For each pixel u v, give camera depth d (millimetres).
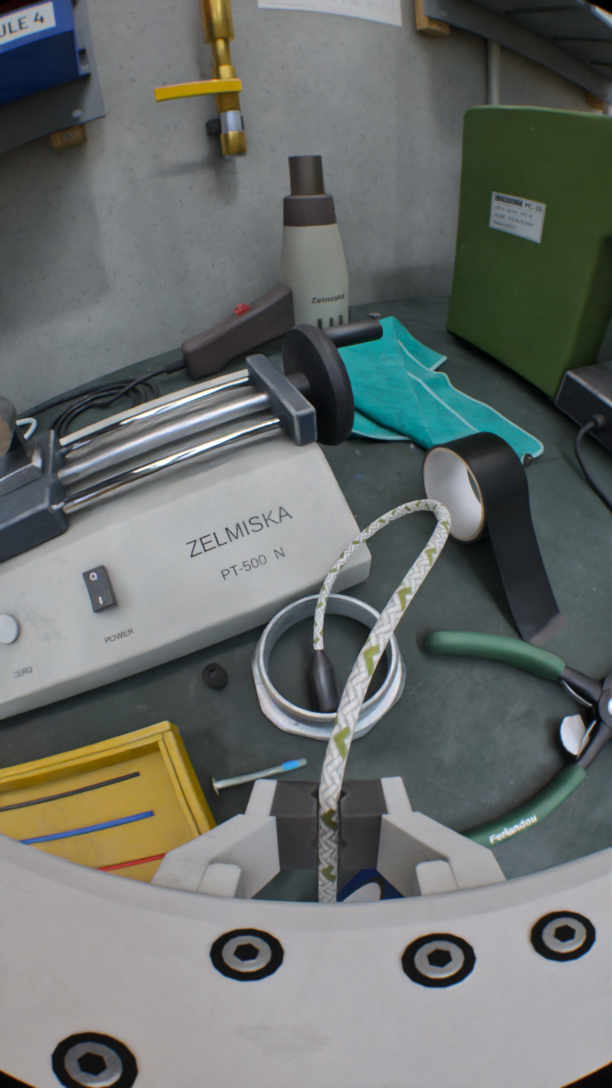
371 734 198
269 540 222
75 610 199
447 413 354
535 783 166
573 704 190
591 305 257
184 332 501
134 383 409
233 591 214
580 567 248
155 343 495
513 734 187
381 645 89
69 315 404
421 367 408
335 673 223
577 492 292
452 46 210
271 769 184
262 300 398
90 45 122
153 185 319
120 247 367
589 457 319
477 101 299
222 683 209
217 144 303
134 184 308
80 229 324
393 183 412
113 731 205
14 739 197
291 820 66
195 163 315
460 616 237
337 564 211
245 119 284
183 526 217
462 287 386
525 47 179
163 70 195
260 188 371
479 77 259
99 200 306
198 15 138
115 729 206
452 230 503
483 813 162
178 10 125
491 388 392
